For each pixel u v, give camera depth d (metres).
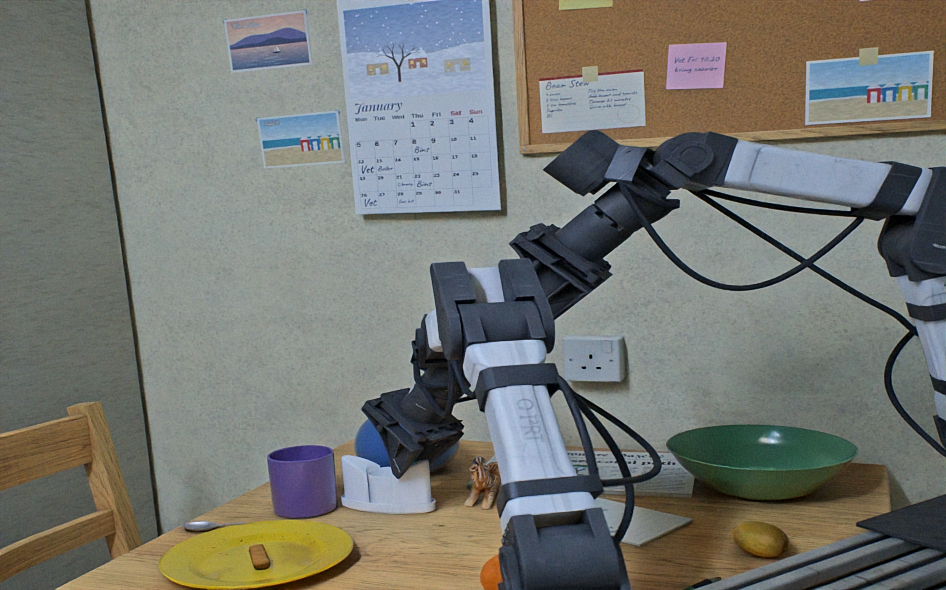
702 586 0.954
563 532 0.700
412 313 1.596
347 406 1.673
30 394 1.559
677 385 1.469
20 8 1.540
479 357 0.806
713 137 0.917
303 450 1.281
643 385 1.487
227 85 1.628
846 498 1.227
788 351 1.404
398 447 1.177
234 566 1.059
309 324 1.666
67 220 1.626
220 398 1.759
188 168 1.686
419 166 1.511
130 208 1.743
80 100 1.653
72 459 1.404
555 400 1.541
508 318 0.835
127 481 1.765
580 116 1.428
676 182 0.920
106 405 1.713
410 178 1.520
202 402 1.774
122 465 1.752
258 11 1.582
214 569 1.053
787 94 1.329
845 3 1.285
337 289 1.634
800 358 1.400
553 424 0.766
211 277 1.715
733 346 1.429
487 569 0.948
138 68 1.679
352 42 1.509
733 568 1.013
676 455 1.235
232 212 1.674
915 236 0.913
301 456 1.282
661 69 1.378
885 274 1.340
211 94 1.642
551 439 0.756
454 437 1.202
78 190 1.649
